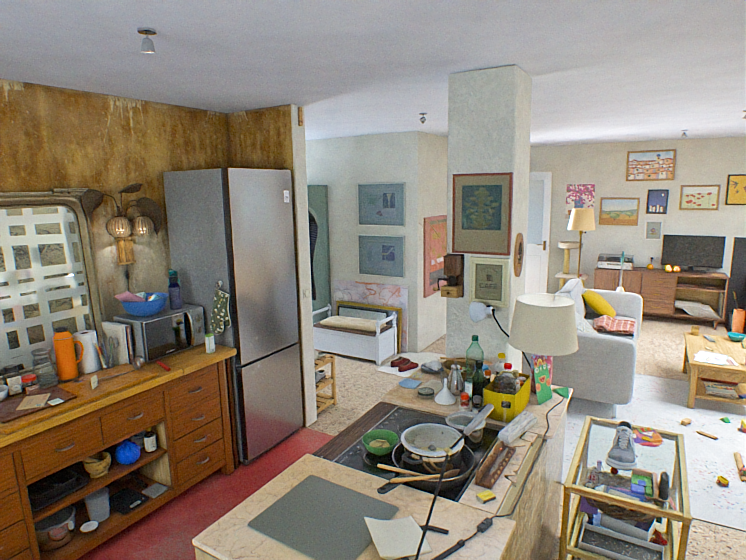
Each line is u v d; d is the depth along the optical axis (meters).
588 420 2.429
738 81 2.814
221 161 3.733
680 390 4.372
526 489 1.714
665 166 6.488
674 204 6.523
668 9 1.659
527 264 7.415
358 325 5.306
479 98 2.530
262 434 3.376
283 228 3.404
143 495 2.756
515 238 2.623
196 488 3.071
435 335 6.007
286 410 3.587
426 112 3.923
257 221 3.176
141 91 2.868
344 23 1.785
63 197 2.700
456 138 2.630
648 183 6.643
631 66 2.468
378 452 1.891
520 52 2.204
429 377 2.679
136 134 3.104
